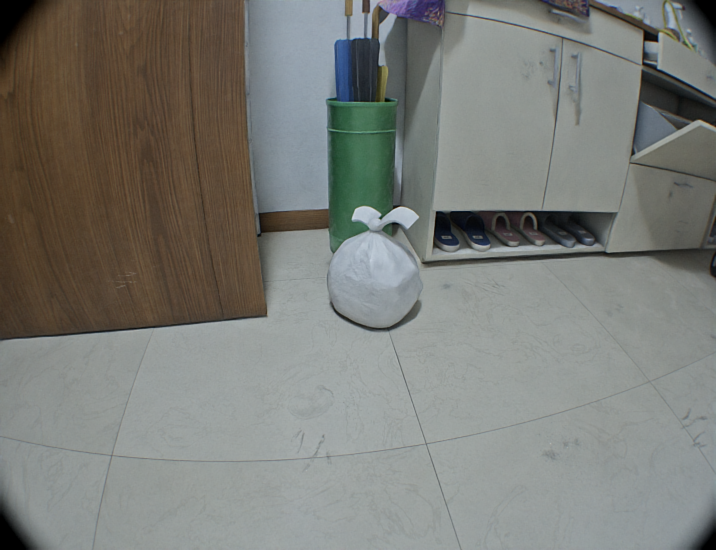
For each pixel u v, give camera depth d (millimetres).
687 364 766
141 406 681
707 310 976
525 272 1179
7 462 464
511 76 882
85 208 698
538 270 1192
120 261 787
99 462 542
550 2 746
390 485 575
